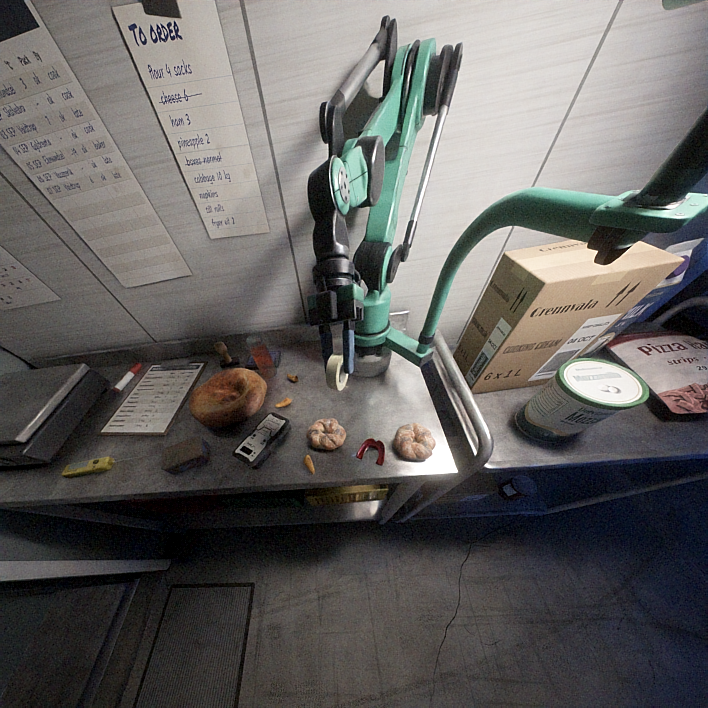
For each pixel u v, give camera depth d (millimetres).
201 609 1058
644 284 324
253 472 429
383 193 321
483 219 235
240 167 367
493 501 974
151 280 510
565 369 371
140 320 595
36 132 333
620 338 508
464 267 505
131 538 1009
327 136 234
